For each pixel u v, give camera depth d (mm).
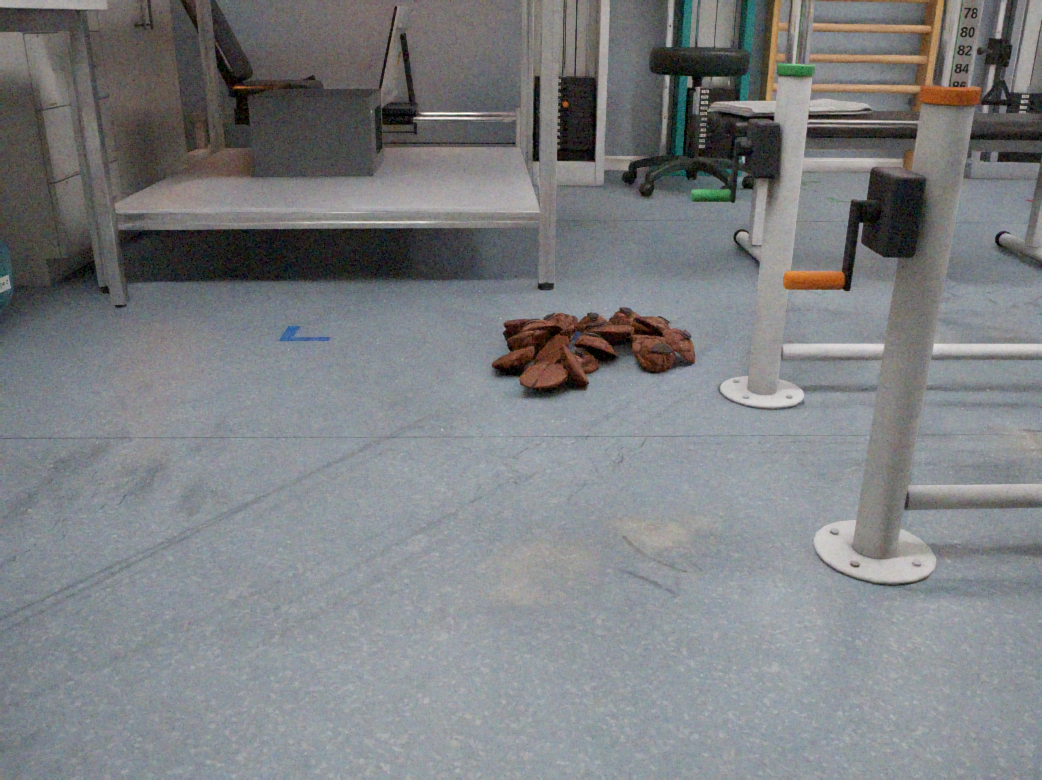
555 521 1413
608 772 938
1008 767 942
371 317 2378
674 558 1316
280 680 1066
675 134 4561
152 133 3276
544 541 1358
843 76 4633
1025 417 1796
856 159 4783
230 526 1392
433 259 2960
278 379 1964
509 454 1630
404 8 4018
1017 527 1399
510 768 942
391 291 2607
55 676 1067
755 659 1107
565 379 1865
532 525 1401
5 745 962
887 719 1010
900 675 1079
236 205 2544
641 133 4719
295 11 4466
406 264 2897
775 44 4441
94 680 1061
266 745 969
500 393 1897
